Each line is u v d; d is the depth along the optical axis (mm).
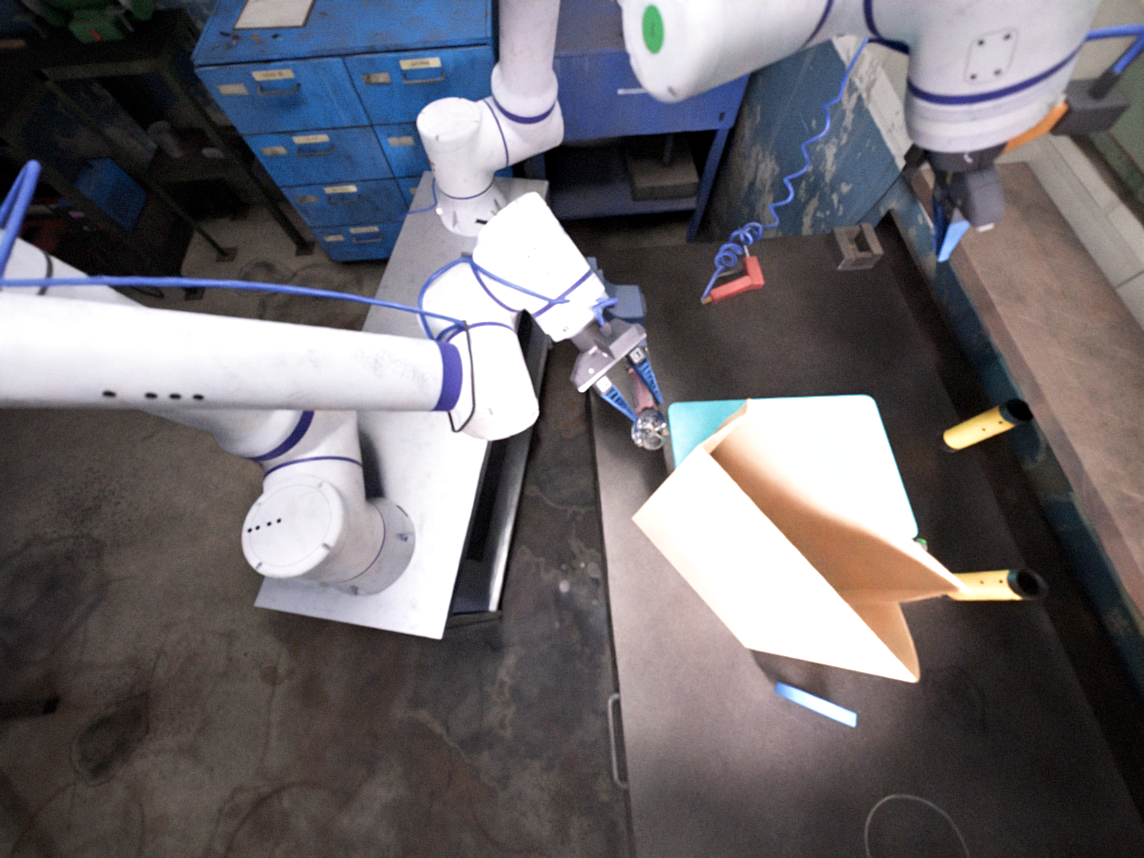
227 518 1701
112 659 1520
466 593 1428
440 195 1268
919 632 706
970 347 834
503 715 1419
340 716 1432
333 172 1677
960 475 803
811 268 998
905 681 680
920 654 694
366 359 457
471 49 1340
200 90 1855
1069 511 688
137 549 1665
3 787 1386
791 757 647
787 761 646
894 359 900
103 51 1471
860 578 545
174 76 1505
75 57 1462
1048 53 298
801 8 324
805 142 1011
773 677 688
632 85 1475
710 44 311
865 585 546
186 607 1579
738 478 641
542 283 555
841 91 924
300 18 1396
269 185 2276
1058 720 655
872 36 364
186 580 1615
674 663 699
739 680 687
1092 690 655
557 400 1855
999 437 768
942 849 602
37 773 1397
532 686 1448
